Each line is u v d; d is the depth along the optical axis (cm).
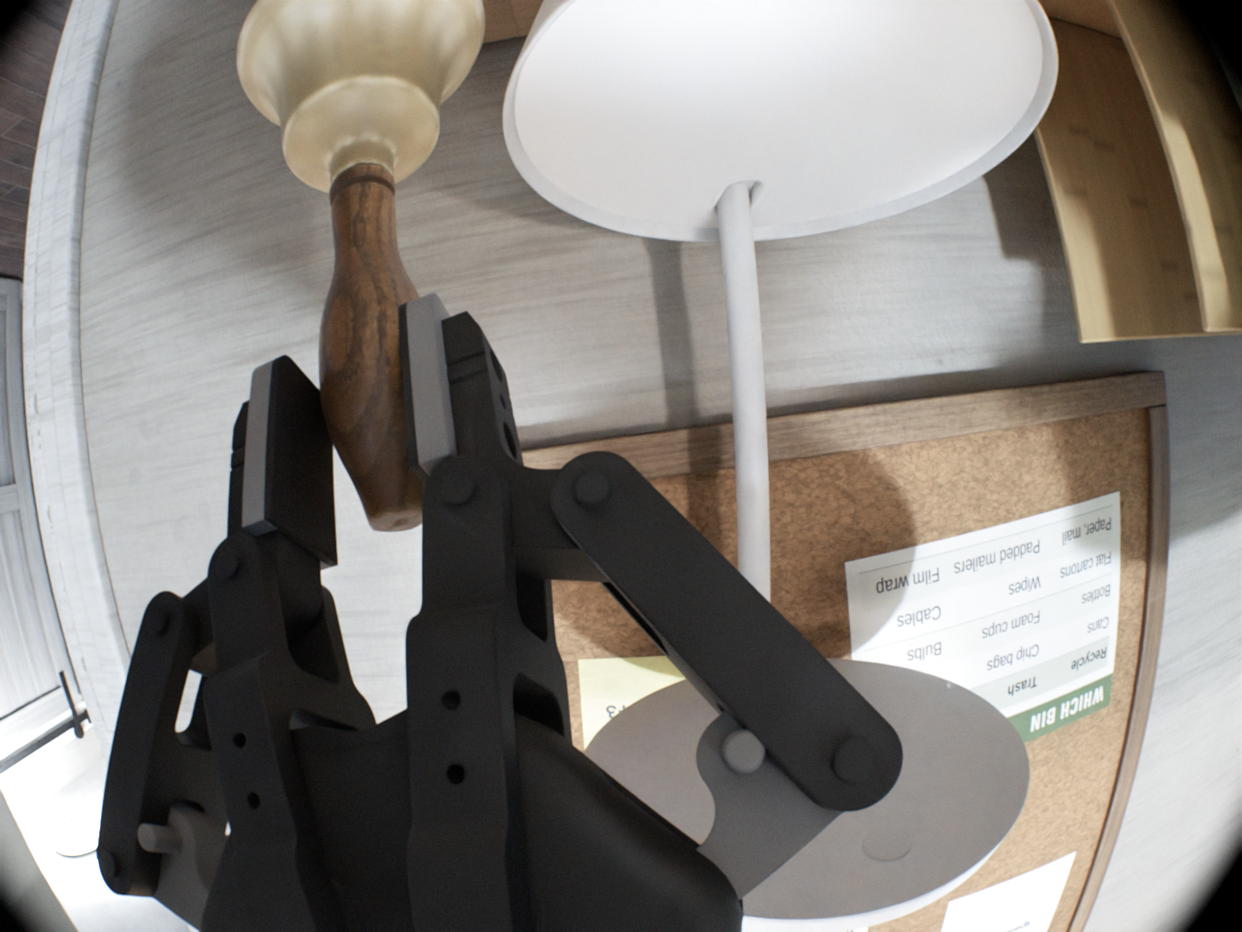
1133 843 36.9
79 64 31.3
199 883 8.0
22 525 223.1
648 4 15.0
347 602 35.8
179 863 8.2
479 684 7.7
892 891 16.6
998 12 14.1
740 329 28.1
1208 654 35.2
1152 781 36.3
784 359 34.2
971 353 33.9
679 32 16.3
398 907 7.0
